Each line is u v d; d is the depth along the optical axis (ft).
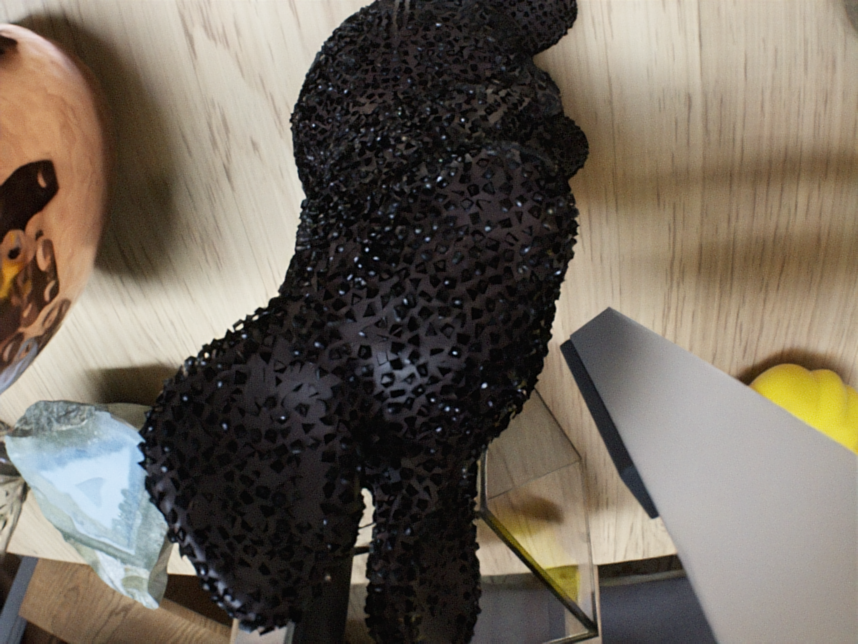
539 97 0.394
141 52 0.556
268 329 0.259
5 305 0.394
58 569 2.987
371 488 0.301
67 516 0.756
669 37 0.528
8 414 0.871
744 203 0.615
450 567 0.315
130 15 0.533
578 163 0.565
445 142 0.324
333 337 0.266
